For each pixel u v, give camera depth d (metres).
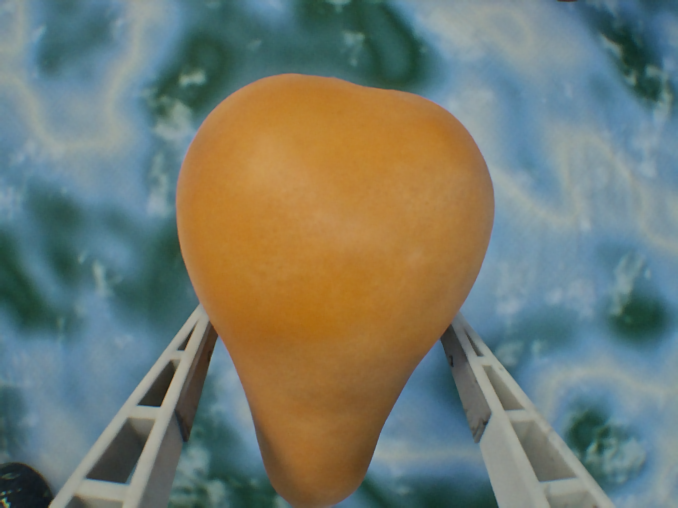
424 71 0.233
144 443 0.068
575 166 0.236
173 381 0.073
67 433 0.223
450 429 0.232
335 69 0.231
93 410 0.224
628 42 0.238
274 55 0.230
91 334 0.225
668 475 0.237
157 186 0.227
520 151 0.235
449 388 0.232
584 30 0.237
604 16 0.238
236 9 0.229
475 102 0.234
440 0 0.234
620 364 0.236
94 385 0.224
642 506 0.237
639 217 0.237
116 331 0.225
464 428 0.232
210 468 0.227
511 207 0.234
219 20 0.229
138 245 0.226
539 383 0.234
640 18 0.239
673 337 0.238
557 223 0.235
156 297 0.226
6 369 0.222
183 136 0.228
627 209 0.237
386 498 0.230
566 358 0.235
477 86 0.234
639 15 0.239
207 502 0.226
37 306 0.223
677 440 0.238
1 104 0.223
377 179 0.057
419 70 0.233
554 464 0.064
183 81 0.228
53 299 0.224
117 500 0.050
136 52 0.227
